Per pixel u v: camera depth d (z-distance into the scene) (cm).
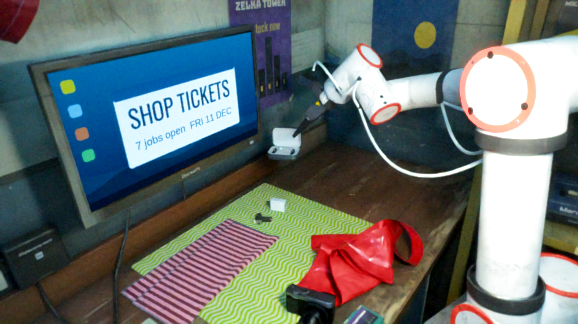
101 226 100.7
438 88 82.6
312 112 101.8
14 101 77.9
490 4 118.7
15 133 79.6
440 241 111.2
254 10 123.2
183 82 87.1
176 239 115.5
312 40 152.5
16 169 81.4
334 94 98.6
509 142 53.3
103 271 101.9
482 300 63.7
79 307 93.3
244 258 106.0
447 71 82.3
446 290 164.0
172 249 111.4
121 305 93.5
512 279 60.8
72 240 95.4
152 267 104.9
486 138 56.0
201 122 94.4
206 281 99.3
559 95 50.2
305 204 130.3
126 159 80.8
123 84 76.0
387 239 101.9
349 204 129.7
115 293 95.8
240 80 101.2
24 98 79.2
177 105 87.5
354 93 91.4
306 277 99.2
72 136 70.8
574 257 131.8
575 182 104.9
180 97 87.5
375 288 95.9
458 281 115.4
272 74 138.2
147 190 87.1
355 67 92.7
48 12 78.6
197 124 93.5
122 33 91.8
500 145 54.2
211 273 101.8
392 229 107.2
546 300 67.0
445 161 147.1
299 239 113.7
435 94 84.2
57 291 93.2
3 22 49.3
